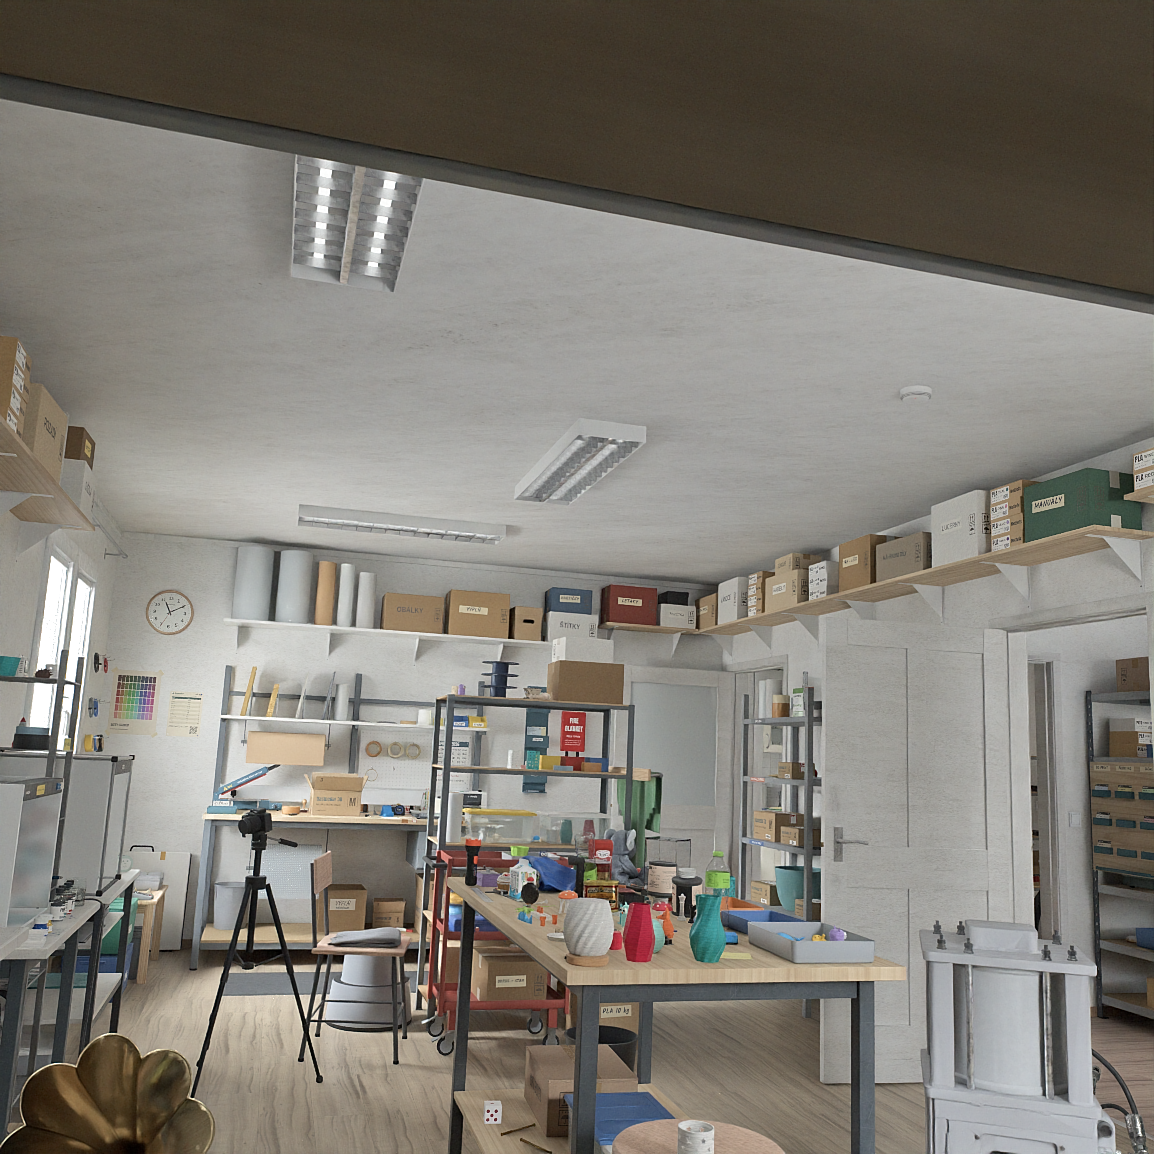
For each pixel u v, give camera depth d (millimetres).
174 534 7156
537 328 3422
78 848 3904
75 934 3397
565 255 2914
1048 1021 2848
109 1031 4571
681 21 89
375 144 110
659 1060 4766
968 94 97
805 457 4719
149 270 3124
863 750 4780
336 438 4749
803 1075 4634
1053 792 6202
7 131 2433
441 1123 3837
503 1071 4497
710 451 4692
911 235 123
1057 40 89
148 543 7148
